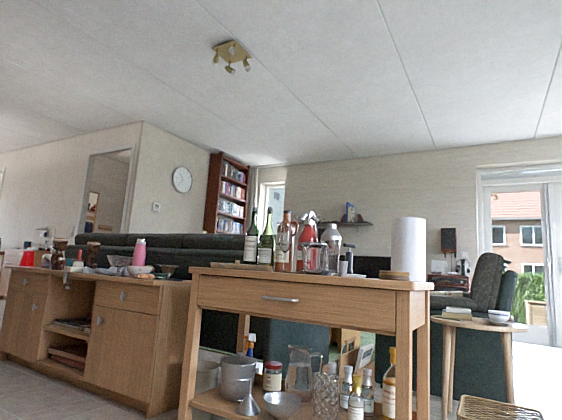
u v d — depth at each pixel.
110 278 1.860
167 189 5.322
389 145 5.311
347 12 2.691
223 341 2.025
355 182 5.897
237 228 6.379
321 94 3.942
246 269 1.405
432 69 3.340
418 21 2.735
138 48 3.320
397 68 3.362
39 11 2.907
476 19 2.674
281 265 1.625
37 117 5.142
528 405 2.203
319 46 3.114
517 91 3.618
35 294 2.295
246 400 1.319
